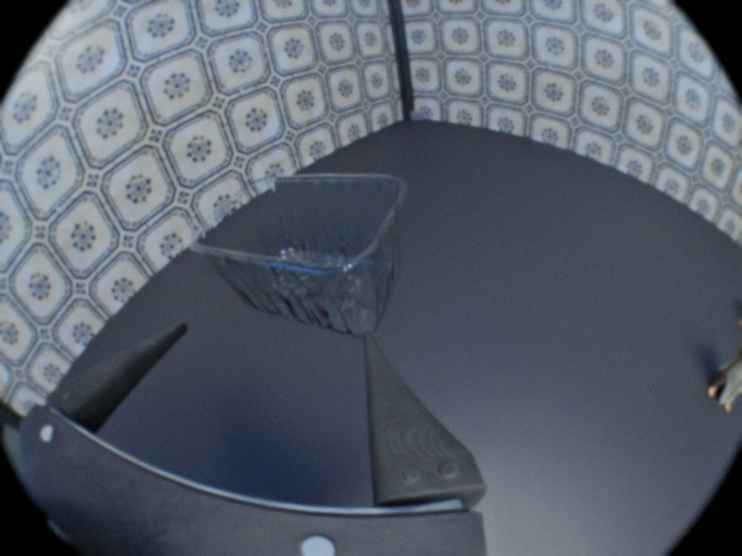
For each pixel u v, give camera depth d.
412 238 0.333
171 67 0.248
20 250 0.138
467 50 0.499
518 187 0.393
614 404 0.149
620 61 0.263
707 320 0.149
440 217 0.356
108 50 0.144
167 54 0.229
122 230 0.300
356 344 0.241
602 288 0.233
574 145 0.492
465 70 0.546
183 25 0.216
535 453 0.146
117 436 0.173
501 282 0.265
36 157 0.125
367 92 0.596
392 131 0.659
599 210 0.330
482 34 0.442
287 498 0.149
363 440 0.180
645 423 0.123
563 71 0.385
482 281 0.270
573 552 0.075
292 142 0.506
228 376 0.230
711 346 0.126
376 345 0.120
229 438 0.185
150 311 0.310
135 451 0.164
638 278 0.228
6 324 0.117
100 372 0.066
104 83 0.172
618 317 0.204
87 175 0.217
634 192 0.362
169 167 0.332
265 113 0.428
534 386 0.184
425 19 0.488
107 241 0.282
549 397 0.174
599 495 0.101
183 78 0.275
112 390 0.066
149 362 0.094
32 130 0.100
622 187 0.377
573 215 0.328
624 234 0.285
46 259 0.187
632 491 0.088
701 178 0.247
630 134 0.360
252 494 0.150
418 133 0.625
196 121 0.333
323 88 0.497
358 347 0.239
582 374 0.178
